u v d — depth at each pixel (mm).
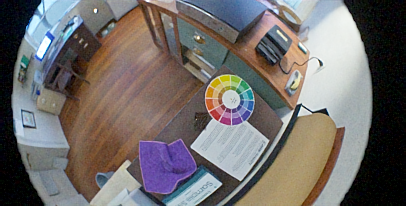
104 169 1260
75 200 771
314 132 162
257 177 217
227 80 567
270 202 137
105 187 544
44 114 951
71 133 1343
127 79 1527
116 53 1622
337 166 84
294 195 112
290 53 595
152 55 1597
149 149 499
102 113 1429
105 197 521
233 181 471
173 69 1551
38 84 702
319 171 108
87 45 1341
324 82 333
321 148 128
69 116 1404
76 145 1306
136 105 1456
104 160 1291
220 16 502
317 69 432
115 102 1462
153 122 1415
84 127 1378
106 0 1191
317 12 565
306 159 143
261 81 662
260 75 579
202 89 559
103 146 1334
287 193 126
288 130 240
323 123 150
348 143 76
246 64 657
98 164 1269
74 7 827
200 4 522
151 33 1253
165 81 1518
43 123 833
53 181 578
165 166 481
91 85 1517
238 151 501
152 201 469
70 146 1290
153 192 457
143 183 466
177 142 508
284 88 543
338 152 103
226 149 504
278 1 1252
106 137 1362
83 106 1446
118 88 1502
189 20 628
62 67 855
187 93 1487
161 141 512
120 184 560
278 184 159
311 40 652
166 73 1540
